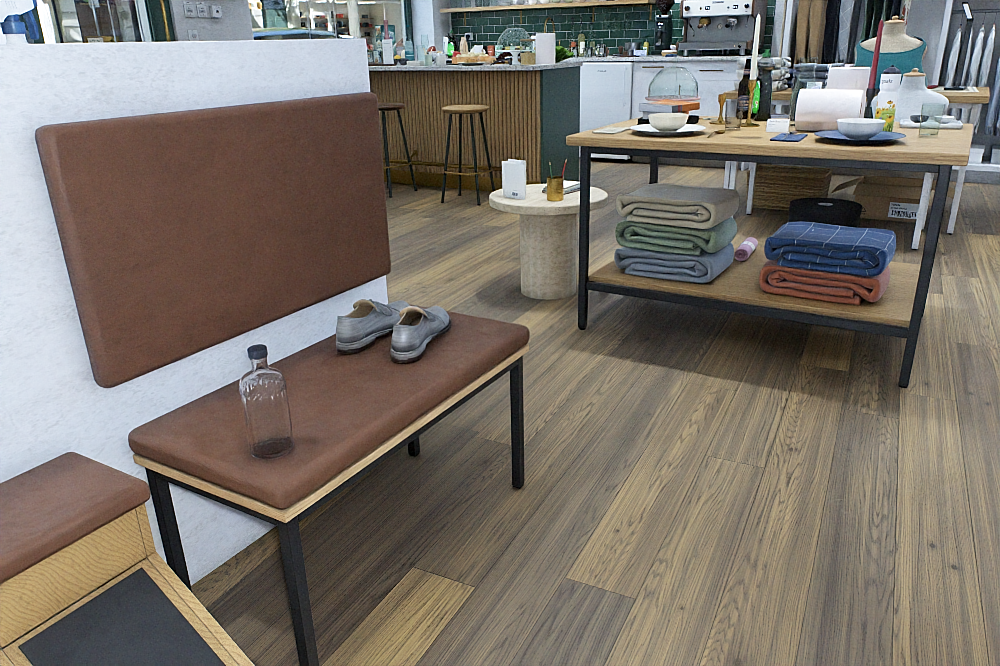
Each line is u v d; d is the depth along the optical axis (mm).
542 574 1648
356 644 1468
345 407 1424
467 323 1832
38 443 1294
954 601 1543
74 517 1128
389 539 1776
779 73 4493
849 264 2532
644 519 1828
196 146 1411
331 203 1744
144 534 1245
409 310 1678
